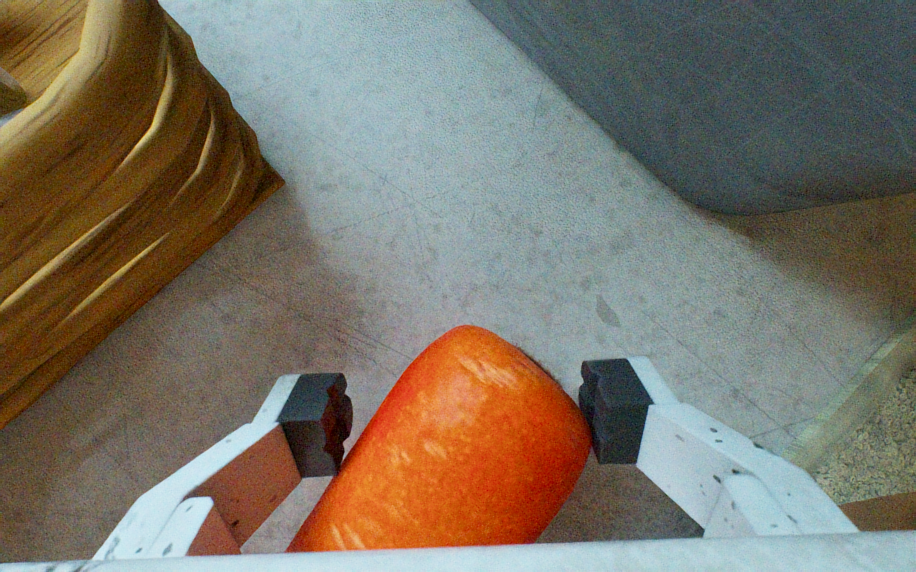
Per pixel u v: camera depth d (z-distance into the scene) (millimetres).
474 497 74
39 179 68
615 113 119
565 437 79
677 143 107
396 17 145
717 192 111
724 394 123
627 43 94
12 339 97
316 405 85
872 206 131
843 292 126
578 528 118
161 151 85
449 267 131
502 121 138
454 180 135
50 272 89
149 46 72
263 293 131
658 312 127
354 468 85
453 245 132
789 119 75
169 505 64
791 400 122
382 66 142
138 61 70
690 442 72
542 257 130
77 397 127
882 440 116
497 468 75
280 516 120
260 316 130
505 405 78
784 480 61
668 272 129
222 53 145
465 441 76
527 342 126
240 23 146
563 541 117
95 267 93
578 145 136
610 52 101
